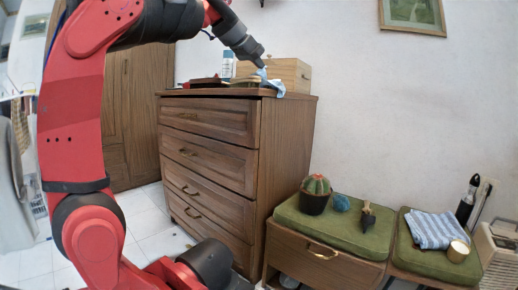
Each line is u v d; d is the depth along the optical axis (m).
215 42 1.239
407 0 0.502
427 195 0.622
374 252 0.447
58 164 0.175
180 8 0.287
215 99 0.661
